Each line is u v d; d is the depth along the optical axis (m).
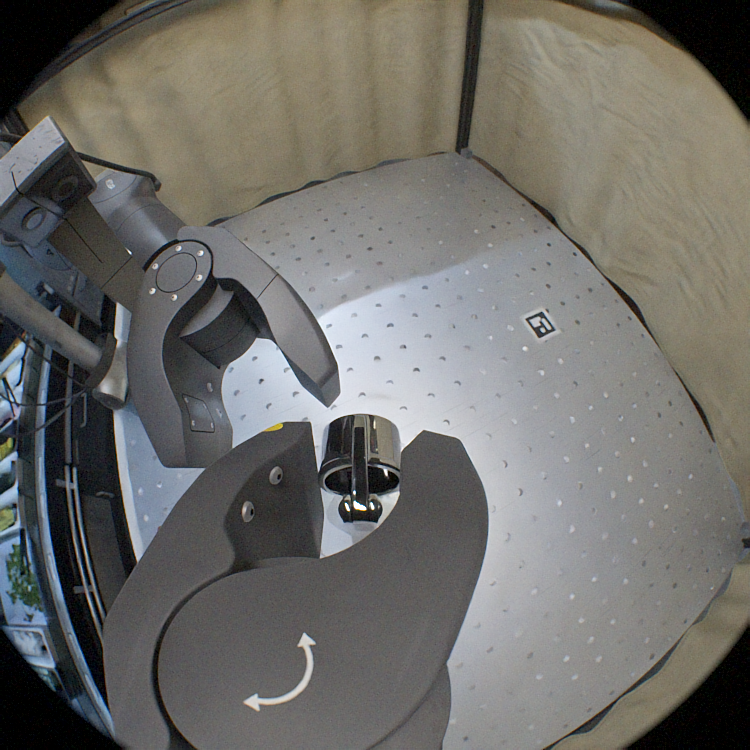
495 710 0.281
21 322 0.248
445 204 0.724
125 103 0.366
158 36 0.280
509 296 0.590
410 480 0.084
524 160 0.668
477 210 0.711
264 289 0.141
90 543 0.860
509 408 0.495
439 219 0.698
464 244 0.657
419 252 0.651
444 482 0.083
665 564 0.342
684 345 0.451
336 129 0.686
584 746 0.182
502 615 0.357
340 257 0.657
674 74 0.196
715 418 0.417
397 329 0.570
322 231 0.700
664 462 0.422
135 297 0.135
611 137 0.401
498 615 0.358
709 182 0.268
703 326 0.392
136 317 0.132
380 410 0.507
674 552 0.347
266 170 0.714
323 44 0.456
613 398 0.486
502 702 0.286
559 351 0.533
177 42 0.314
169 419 0.126
